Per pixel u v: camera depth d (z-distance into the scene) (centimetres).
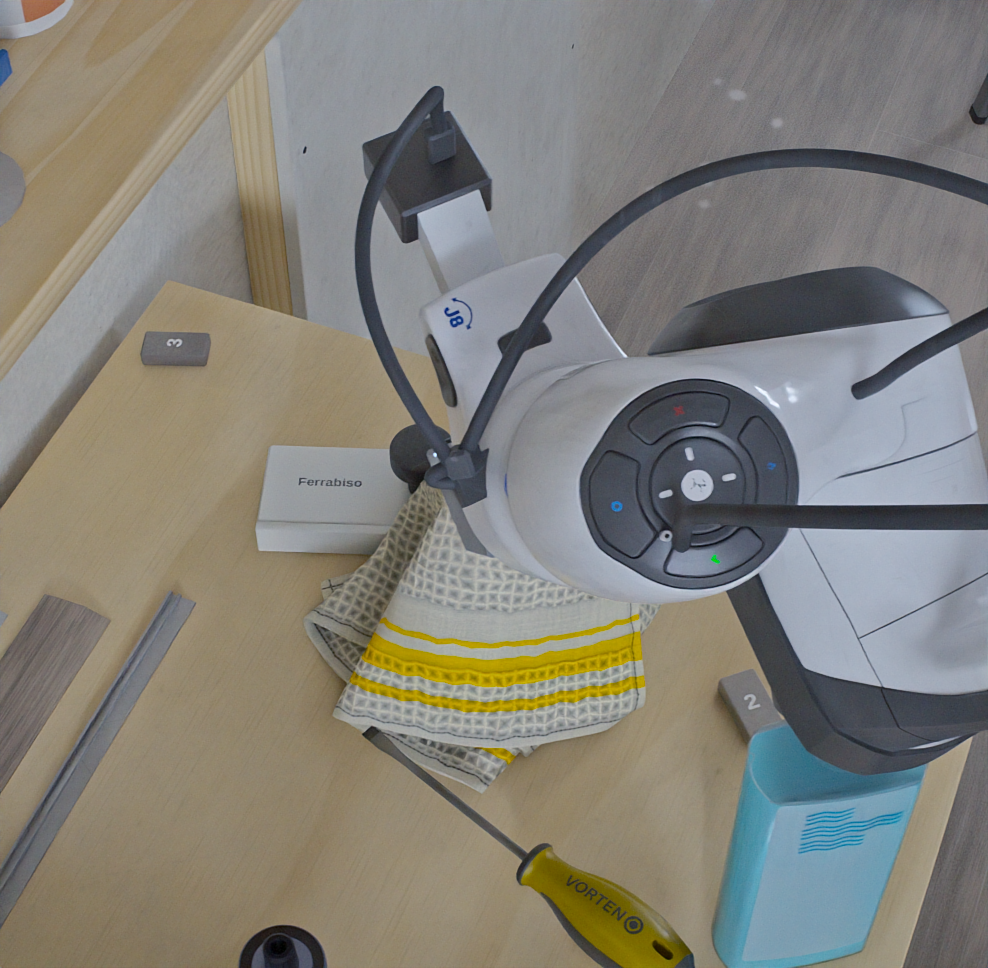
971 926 175.9
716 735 102.1
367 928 94.6
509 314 75.2
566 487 62.5
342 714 100.4
